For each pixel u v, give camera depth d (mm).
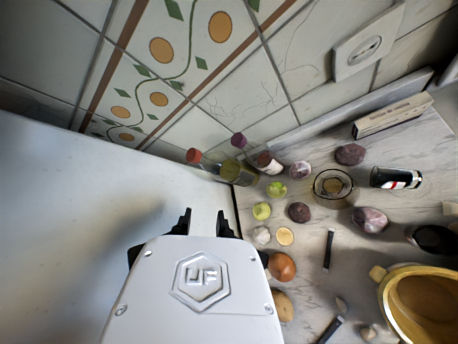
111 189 277
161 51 199
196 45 199
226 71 238
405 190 307
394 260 299
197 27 181
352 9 187
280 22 188
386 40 220
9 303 164
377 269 252
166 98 267
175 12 166
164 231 332
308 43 216
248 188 541
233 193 621
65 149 243
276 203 468
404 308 264
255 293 92
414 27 217
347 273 339
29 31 163
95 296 217
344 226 356
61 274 199
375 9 190
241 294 89
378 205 327
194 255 113
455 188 270
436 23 216
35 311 175
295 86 284
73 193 234
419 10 198
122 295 82
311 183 417
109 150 296
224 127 370
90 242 231
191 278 95
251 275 104
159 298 81
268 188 444
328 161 401
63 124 287
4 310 161
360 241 335
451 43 248
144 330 68
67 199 227
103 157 283
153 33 180
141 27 174
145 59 205
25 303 172
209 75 240
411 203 299
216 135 395
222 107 307
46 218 204
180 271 97
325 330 345
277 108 333
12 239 179
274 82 269
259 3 169
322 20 193
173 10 165
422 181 295
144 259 104
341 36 214
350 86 304
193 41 194
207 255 113
